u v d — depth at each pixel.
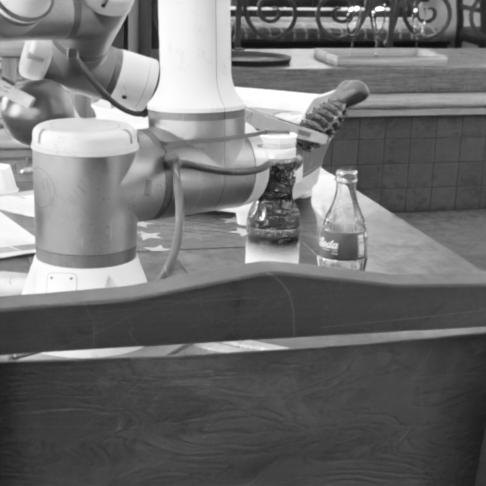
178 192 1.022
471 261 4.084
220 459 0.853
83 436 0.830
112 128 1.033
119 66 1.297
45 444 0.828
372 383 0.866
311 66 4.483
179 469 0.850
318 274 0.797
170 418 0.835
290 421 0.855
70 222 1.024
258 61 4.407
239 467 0.862
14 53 2.560
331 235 1.249
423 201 4.743
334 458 0.884
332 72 4.461
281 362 0.834
